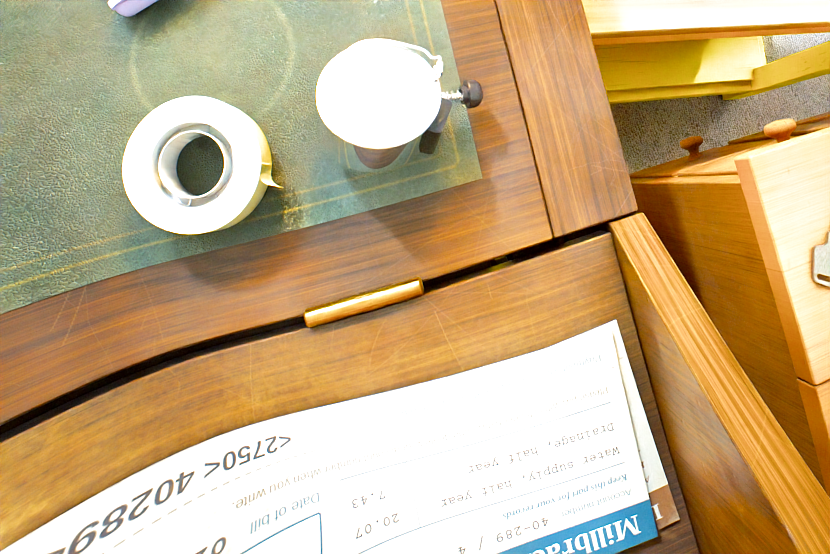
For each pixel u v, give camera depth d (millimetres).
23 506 233
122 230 251
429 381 270
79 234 247
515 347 285
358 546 247
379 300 270
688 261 471
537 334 289
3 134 249
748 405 224
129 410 240
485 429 270
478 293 286
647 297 272
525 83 312
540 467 273
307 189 276
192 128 259
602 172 313
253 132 258
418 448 261
